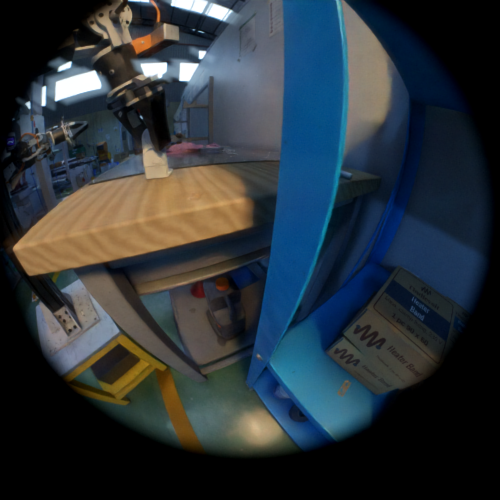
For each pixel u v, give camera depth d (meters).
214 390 0.439
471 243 0.134
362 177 0.292
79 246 0.088
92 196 0.157
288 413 0.273
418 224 0.269
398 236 0.324
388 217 0.321
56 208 0.121
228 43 0.843
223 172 0.256
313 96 0.058
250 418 0.319
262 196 0.160
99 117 5.545
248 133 0.908
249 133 0.899
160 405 0.318
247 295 0.784
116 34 0.069
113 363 0.313
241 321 0.551
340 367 0.156
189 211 0.129
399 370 0.073
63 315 0.231
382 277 0.320
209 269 0.281
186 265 0.254
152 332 0.202
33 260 0.061
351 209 0.370
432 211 0.231
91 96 4.827
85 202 0.139
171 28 0.107
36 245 0.062
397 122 0.264
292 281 0.100
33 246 0.060
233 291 0.540
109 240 0.101
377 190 0.367
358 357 0.132
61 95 3.685
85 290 0.379
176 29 0.112
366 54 0.247
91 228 0.092
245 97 0.845
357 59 0.278
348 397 0.106
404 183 0.277
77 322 0.253
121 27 0.067
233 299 0.566
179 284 0.245
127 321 0.168
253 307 0.716
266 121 0.738
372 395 0.094
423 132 0.202
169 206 0.131
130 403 0.275
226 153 0.536
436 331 0.070
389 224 0.330
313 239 0.078
